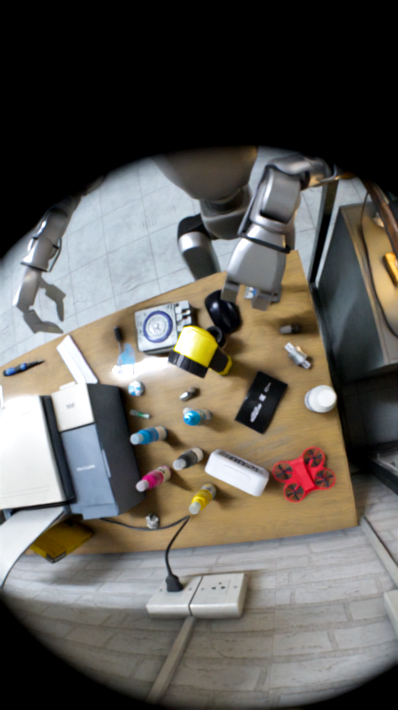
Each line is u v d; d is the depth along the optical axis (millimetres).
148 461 640
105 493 526
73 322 1504
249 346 563
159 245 1347
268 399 554
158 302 595
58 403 529
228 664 296
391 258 601
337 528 562
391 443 1090
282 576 465
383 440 1219
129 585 534
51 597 517
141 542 669
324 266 964
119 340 616
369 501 690
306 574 453
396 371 1176
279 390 547
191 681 276
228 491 605
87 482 533
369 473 918
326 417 545
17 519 582
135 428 639
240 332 564
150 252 1362
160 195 1316
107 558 690
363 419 1230
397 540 477
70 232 1457
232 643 332
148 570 587
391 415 1201
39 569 675
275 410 565
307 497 570
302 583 431
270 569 496
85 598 503
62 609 467
